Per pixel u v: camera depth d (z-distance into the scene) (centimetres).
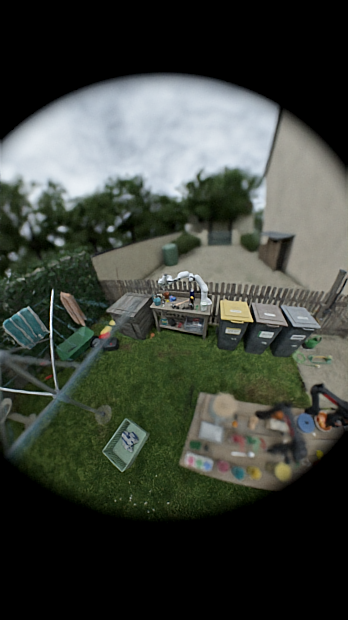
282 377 133.2
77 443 95.3
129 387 176.2
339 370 95.0
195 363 199.2
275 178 379.6
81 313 129.1
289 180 285.2
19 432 86.3
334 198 130.1
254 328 157.7
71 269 280.1
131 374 197.6
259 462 39.1
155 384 175.8
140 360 221.4
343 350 113.6
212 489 50.9
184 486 58.5
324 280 212.2
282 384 123.8
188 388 163.2
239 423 67.4
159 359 216.4
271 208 500.0
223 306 187.5
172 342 247.6
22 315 102.8
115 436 101.6
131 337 280.7
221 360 192.9
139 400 156.0
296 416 52.7
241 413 73.6
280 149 258.3
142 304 250.9
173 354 224.2
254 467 35.0
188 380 174.7
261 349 170.5
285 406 46.0
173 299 242.1
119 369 208.6
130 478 67.0
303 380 115.2
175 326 260.0
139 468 77.9
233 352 198.6
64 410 136.3
